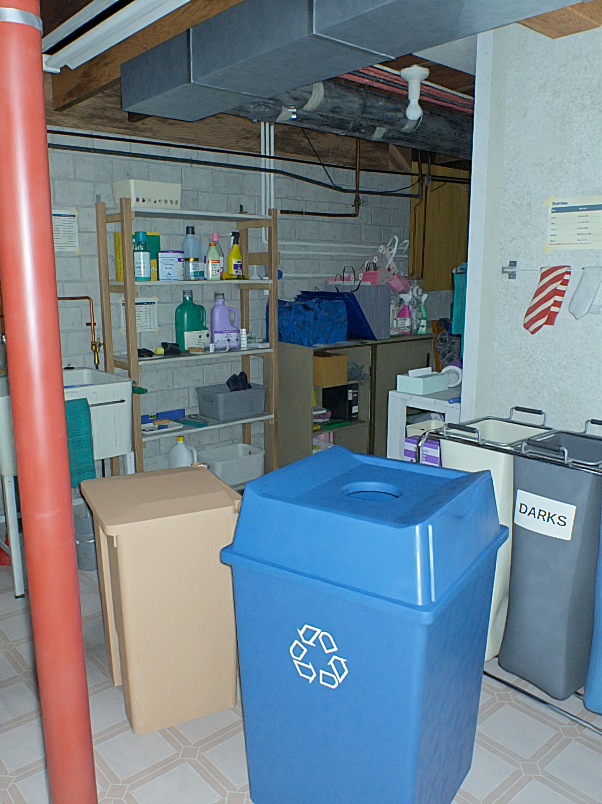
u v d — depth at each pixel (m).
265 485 1.491
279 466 4.052
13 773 1.738
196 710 1.958
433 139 3.429
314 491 1.528
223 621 1.937
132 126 3.492
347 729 1.400
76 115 3.289
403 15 1.577
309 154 4.313
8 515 2.608
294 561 1.391
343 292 3.765
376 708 1.343
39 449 0.939
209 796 1.668
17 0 0.824
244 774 1.744
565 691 1.779
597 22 1.699
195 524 1.832
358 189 4.219
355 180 4.321
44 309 0.911
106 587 2.045
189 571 1.853
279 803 1.570
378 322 3.993
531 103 2.021
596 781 1.706
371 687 1.340
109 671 2.190
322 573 1.353
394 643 1.284
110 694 2.079
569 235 1.985
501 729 1.913
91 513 3.377
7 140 0.852
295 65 1.969
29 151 0.864
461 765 1.646
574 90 1.914
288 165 3.942
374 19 1.606
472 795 1.667
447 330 4.269
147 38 2.468
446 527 1.310
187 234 3.461
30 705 2.020
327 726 1.431
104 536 2.012
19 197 0.868
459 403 2.398
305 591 1.389
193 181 3.540
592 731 1.897
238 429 4.002
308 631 1.406
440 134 3.152
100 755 1.810
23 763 1.775
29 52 0.844
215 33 2.020
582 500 1.663
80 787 1.064
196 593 1.877
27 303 0.897
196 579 1.868
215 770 1.758
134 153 3.247
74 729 1.041
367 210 4.437
